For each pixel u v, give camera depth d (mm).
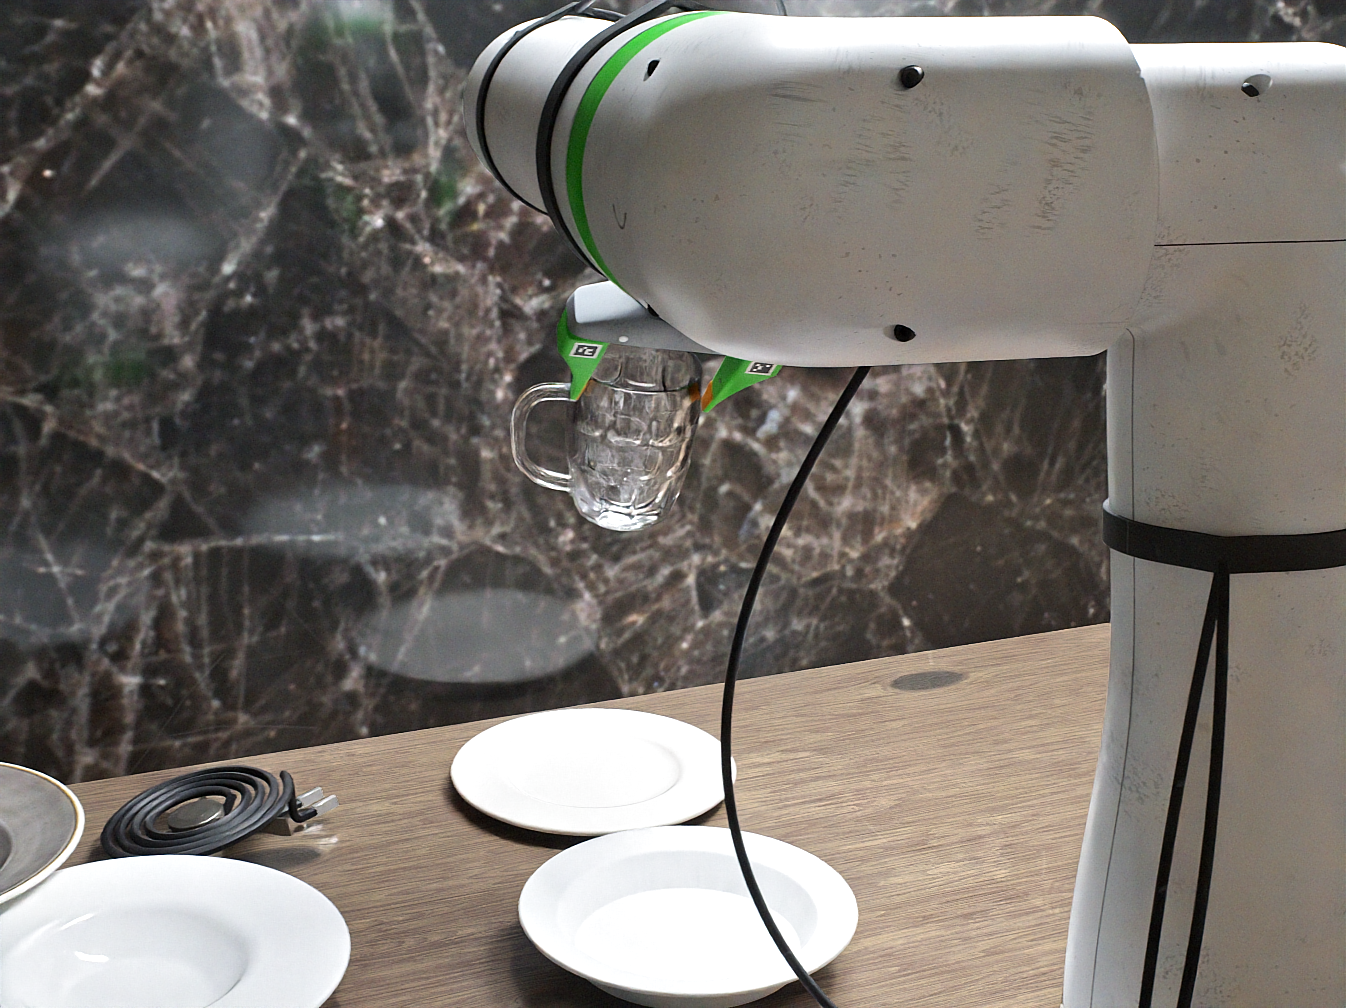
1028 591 2003
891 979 1416
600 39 870
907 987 1407
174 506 1641
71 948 1396
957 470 1927
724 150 687
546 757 1721
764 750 1760
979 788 1698
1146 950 770
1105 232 714
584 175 792
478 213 1668
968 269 708
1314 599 776
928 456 1910
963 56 712
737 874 1497
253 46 1559
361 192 1625
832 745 1771
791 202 685
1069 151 706
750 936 1449
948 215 698
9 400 1566
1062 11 1825
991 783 1707
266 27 1558
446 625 1767
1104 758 833
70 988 1373
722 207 687
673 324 747
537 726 1757
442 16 1609
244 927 1400
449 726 1795
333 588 1716
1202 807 792
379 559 1724
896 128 693
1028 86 709
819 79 694
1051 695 1880
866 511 1901
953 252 703
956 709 1847
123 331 1584
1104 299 730
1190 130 728
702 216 691
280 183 1598
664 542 1827
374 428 1688
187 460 1634
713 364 1793
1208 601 766
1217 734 713
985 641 2000
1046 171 704
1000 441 1937
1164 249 734
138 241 1569
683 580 1846
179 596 1665
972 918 1497
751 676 1906
